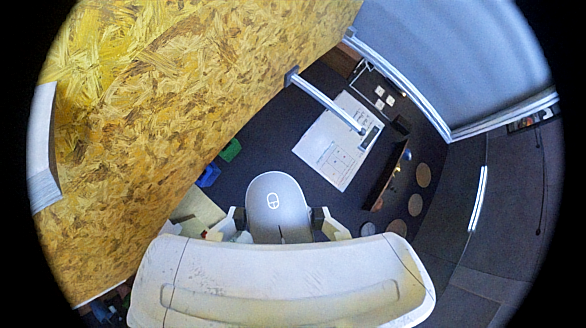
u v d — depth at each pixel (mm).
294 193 141
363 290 67
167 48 108
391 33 418
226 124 345
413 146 2470
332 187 2142
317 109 2319
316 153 2177
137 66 91
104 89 68
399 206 2229
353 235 2058
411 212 2239
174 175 278
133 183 173
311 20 283
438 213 2021
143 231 256
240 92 301
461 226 1434
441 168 2510
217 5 113
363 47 521
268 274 75
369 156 2299
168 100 159
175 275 61
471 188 1599
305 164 2149
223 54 186
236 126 398
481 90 291
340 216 2085
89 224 92
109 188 125
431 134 2610
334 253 90
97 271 104
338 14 343
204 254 79
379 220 2146
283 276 75
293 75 435
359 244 96
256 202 133
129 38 62
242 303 59
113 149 113
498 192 1042
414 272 67
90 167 84
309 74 2422
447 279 1095
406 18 329
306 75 2410
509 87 173
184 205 2441
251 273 74
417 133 2541
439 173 2479
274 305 60
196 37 129
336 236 111
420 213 2265
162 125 176
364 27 472
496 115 273
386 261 81
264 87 372
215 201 1908
